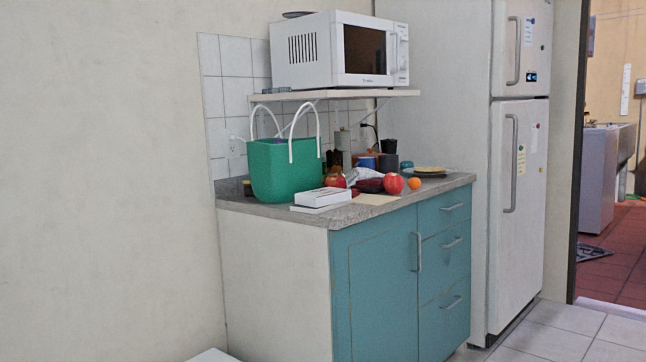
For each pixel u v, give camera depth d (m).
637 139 5.538
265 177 1.557
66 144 1.322
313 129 2.099
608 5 5.525
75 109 1.333
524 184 2.298
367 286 1.509
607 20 5.553
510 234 2.200
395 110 2.346
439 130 2.203
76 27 1.319
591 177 3.976
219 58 1.685
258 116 1.846
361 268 1.475
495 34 1.966
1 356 1.246
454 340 2.074
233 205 1.650
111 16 1.389
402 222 1.651
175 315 1.636
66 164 1.327
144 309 1.544
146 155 1.506
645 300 2.763
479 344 2.240
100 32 1.369
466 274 2.119
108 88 1.398
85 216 1.377
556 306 2.723
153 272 1.558
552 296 2.800
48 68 1.274
